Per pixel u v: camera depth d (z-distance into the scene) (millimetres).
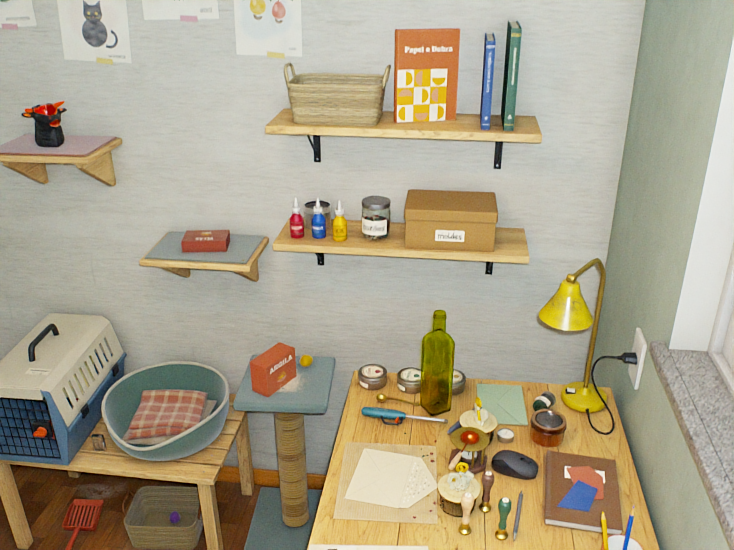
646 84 1653
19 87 1989
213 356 2316
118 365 2271
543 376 2192
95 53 1917
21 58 1950
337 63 1851
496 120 1796
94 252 2198
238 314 2232
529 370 2189
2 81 1987
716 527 1084
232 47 1866
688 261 1300
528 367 2185
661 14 1548
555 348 2144
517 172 1919
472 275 2071
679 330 1364
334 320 2197
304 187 2016
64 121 2018
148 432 2068
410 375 1776
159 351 2335
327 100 1715
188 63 1900
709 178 1228
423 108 1768
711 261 1294
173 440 1979
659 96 1539
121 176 2072
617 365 1796
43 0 1871
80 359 2088
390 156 1944
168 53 1894
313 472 2482
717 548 1074
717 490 1026
